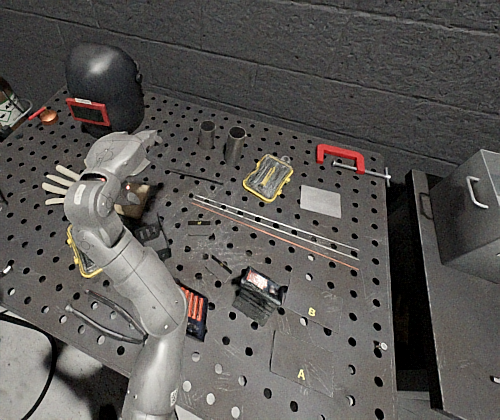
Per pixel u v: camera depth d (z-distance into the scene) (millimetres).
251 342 601
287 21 787
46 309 1429
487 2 605
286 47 841
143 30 992
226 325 621
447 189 785
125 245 375
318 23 760
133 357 584
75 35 1134
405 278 1348
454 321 644
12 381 1248
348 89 861
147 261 379
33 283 676
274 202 817
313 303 646
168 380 359
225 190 843
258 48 877
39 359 1298
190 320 597
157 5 902
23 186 852
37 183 859
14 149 946
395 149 949
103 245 363
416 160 948
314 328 618
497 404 554
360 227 768
